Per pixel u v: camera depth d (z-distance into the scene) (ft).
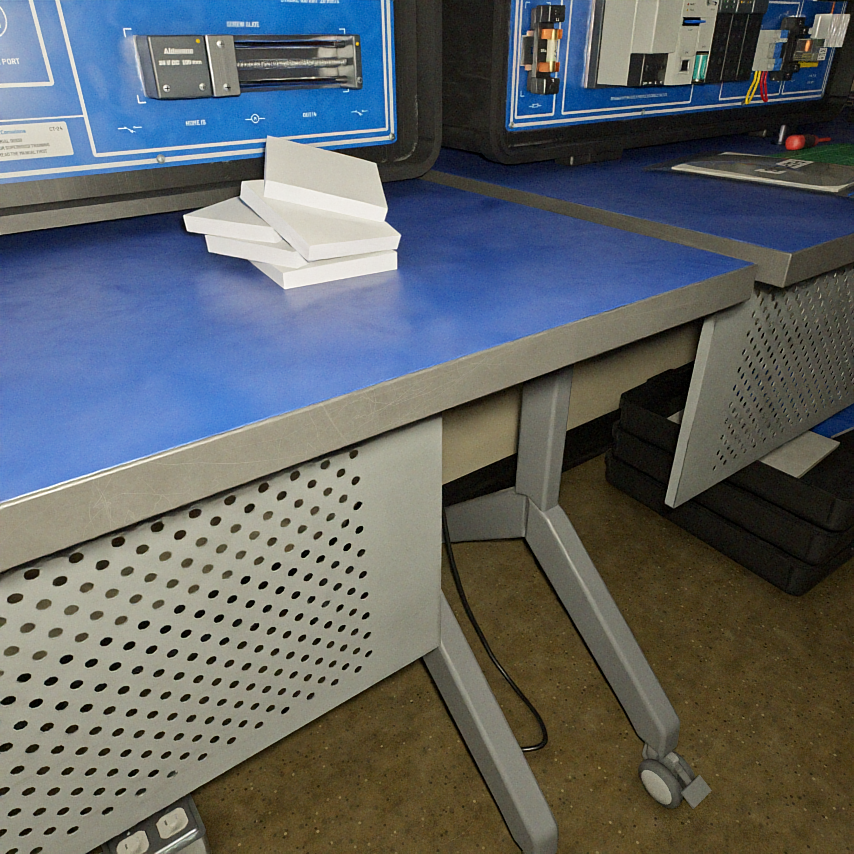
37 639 1.279
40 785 1.422
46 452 0.798
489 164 2.569
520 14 2.176
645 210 1.887
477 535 3.458
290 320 1.165
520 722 3.257
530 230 1.696
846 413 4.713
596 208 1.921
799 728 3.226
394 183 2.248
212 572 1.462
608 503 4.769
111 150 1.645
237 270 1.417
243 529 1.464
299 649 1.729
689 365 5.006
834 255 1.644
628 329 1.256
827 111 3.446
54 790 2.969
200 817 2.685
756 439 2.926
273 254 1.334
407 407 1.000
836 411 3.380
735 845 2.763
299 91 1.857
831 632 3.741
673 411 4.803
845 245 1.658
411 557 1.847
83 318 1.179
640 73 2.266
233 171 1.848
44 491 0.732
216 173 1.823
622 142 2.584
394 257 1.406
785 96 3.235
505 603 3.936
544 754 3.112
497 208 1.914
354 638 1.844
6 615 1.223
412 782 2.997
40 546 0.752
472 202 1.985
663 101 2.741
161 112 1.676
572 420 4.976
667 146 2.961
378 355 1.036
